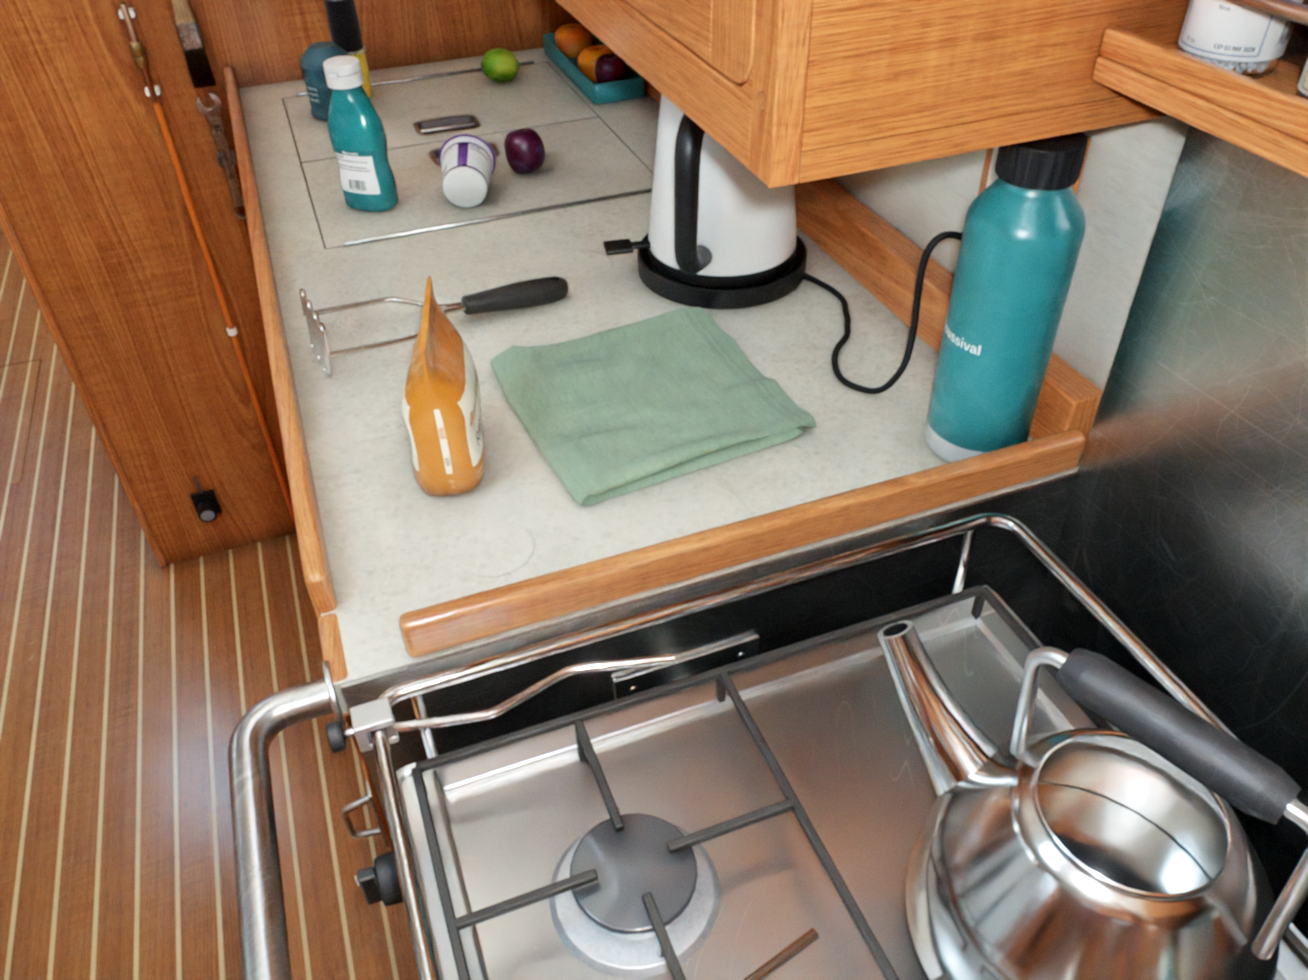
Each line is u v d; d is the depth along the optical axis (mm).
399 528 780
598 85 1467
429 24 1617
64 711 1773
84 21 1451
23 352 2690
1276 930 437
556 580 685
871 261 1025
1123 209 739
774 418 864
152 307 1730
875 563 790
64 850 1567
